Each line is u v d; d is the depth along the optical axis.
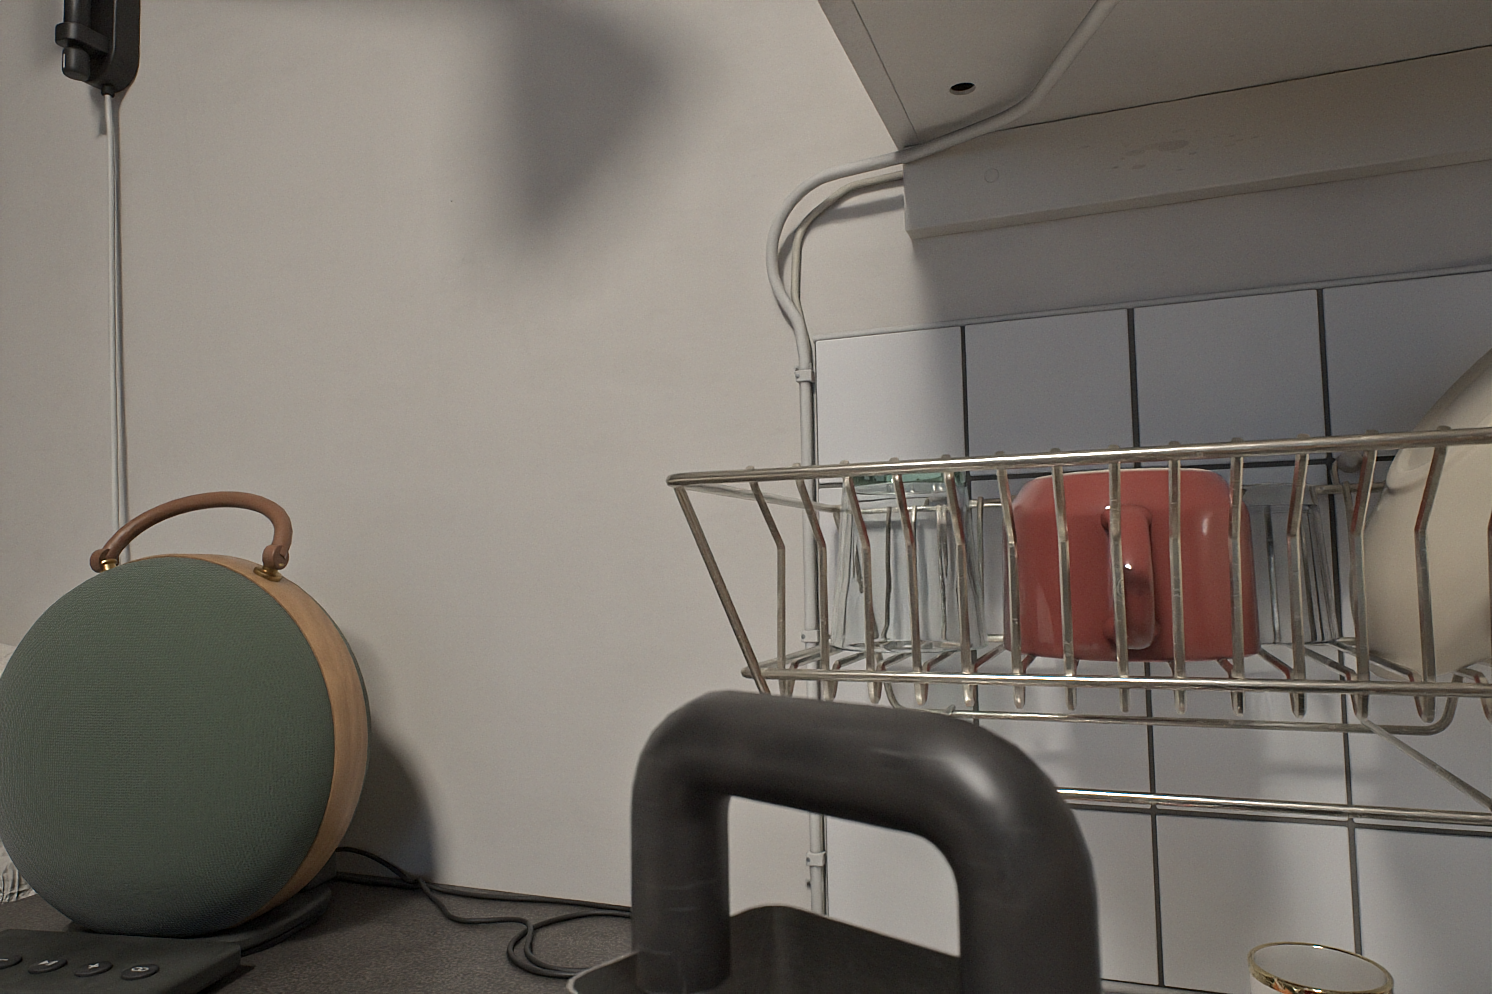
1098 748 0.576
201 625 0.589
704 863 0.166
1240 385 0.560
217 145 0.876
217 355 0.861
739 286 0.685
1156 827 0.564
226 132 0.873
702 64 0.705
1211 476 0.423
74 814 0.577
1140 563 0.375
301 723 0.590
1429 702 0.329
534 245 0.748
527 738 0.725
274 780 0.579
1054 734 0.585
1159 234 0.587
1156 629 0.395
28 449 0.944
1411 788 0.519
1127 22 0.487
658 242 0.710
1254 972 0.435
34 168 0.965
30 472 0.941
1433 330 0.528
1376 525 0.428
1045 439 0.597
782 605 0.412
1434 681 0.328
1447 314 0.526
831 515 0.642
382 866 0.766
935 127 0.601
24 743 0.589
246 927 0.615
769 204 0.680
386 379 0.792
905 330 0.633
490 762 0.736
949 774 0.127
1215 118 0.561
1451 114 0.519
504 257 0.757
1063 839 0.122
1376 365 0.536
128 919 0.586
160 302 0.891
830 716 0.144
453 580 0.757
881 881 0.617
